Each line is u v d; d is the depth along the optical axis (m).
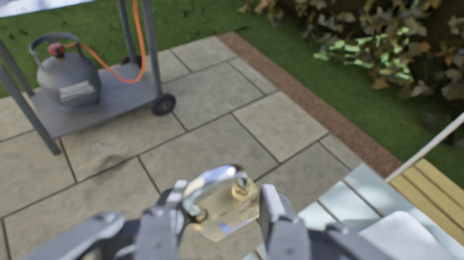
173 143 1.445
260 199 0.151
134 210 1.179
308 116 1.678
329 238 0.100
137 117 1.549
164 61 1.936
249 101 1.725
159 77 1.404
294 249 0.081
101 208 1.171
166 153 1.397
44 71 1.178
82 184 1.238
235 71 1.927
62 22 2.141
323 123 1.659
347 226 0.106
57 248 0.083
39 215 1.126
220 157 1.411
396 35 1.666
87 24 2.193
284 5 2.387
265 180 1.341
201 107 1.650
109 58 1.906
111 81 1.560
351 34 2.024
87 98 1.304
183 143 1.451
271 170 1.386
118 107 1.424
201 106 1.656
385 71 1.720
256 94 1.777
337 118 1.700
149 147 1.415
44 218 1.120
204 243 1.111
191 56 2.008
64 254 0.080
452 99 1.617
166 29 2.242
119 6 1.402
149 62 1.913
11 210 1.130
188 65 1.929
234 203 0.142
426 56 1.503
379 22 1.704
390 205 0.495
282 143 1.512
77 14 2.289
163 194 0.139
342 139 1.582
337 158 1.476
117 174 1.290
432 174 0.878
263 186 0.147
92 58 1.889
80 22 2.205
